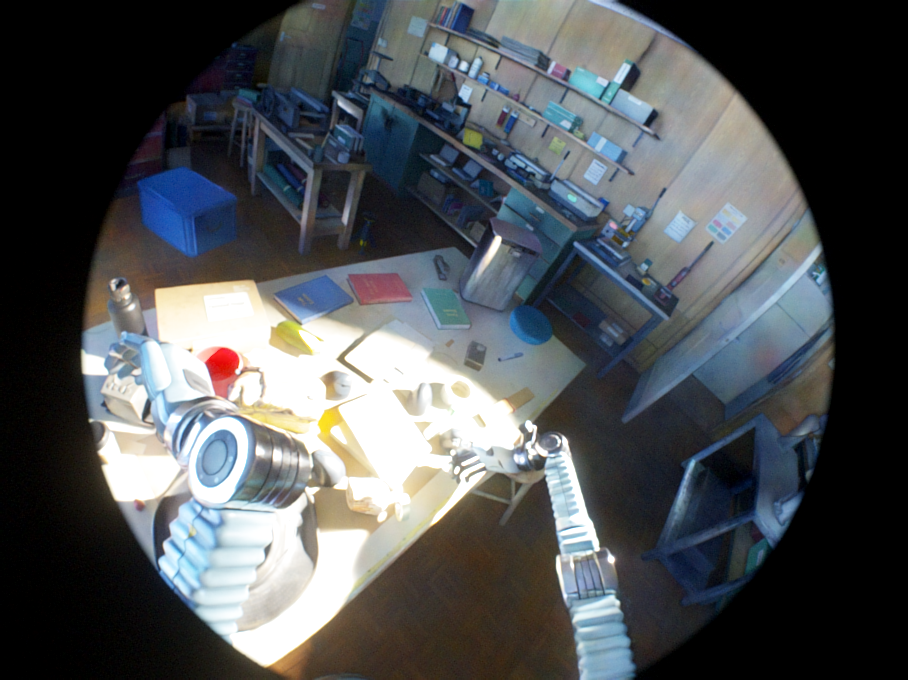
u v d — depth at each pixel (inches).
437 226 140.88
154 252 71.43
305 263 91.18
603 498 77.09
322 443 30.35
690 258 102.63
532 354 53.51
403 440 32.26
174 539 7.65
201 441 8.54
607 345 108.59
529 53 102.78
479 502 64.34
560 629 52.66
